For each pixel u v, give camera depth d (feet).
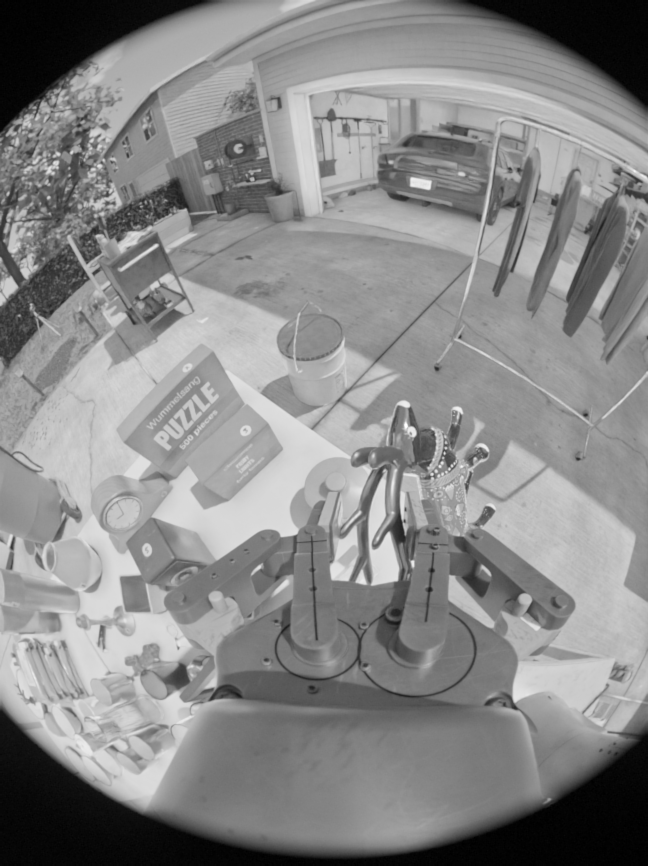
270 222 11.180
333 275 7.471
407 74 3.018
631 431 4.075
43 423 5.728
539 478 3.956
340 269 7.650
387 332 5.971
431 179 8.270
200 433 1.926
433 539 0.323
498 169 7.419
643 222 5.536
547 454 4.159
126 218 12.377
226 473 1.593
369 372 5.397
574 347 5.538
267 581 0.336
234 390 2.025
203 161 10.590
